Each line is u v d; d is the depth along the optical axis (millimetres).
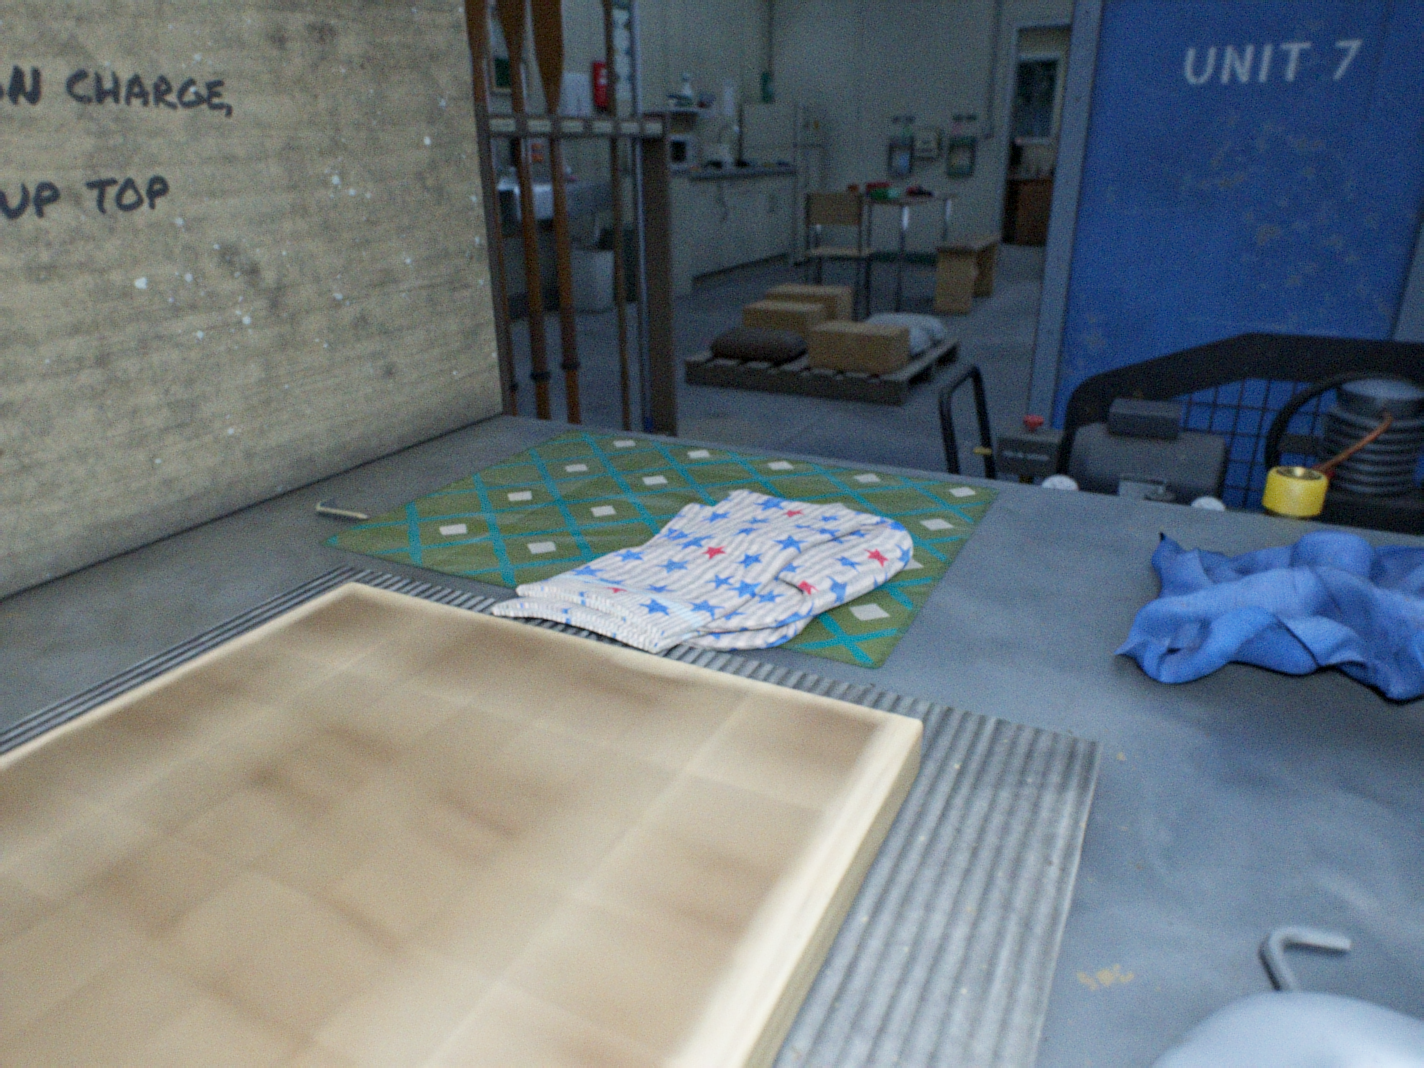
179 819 255
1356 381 1597
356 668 329
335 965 208
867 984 226
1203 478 1571
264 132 531
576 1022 194
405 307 645
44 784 269
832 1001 222
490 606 414
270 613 410
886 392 4328
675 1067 185
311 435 593
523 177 2703
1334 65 1689
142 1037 192
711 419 4150
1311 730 339
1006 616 424
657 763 277
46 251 442
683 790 265
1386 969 242
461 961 209
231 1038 192
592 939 214
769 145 9008
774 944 214
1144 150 1861
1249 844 285
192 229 503
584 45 6778
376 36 589
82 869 237
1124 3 1795
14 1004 200
